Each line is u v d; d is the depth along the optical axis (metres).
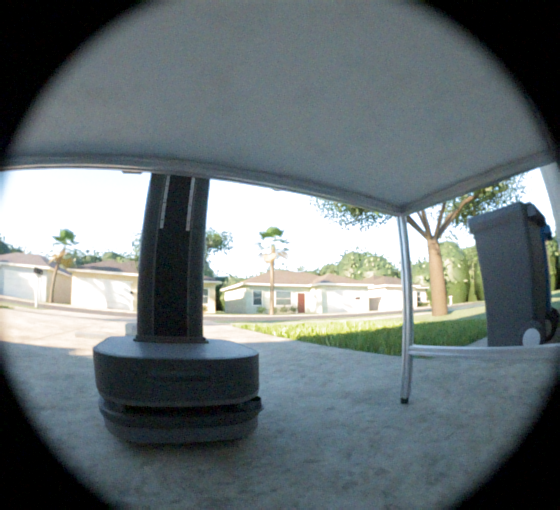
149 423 0.457
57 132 0.369
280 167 0.661
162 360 0.504
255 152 0.587
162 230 0.808
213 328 4.901
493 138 0.418
